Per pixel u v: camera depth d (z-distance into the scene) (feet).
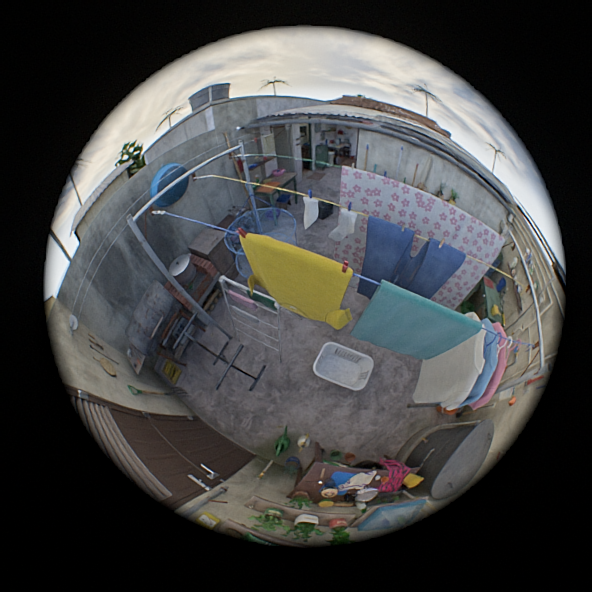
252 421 5.129
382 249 2.731
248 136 6.854
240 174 7.474
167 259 5.991
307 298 2.277
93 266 2.173
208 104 3.235
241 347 4.173
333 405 5.484
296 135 10.550
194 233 7.006
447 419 4.089
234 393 5.749
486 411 2.124
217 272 7.085
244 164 4.297
